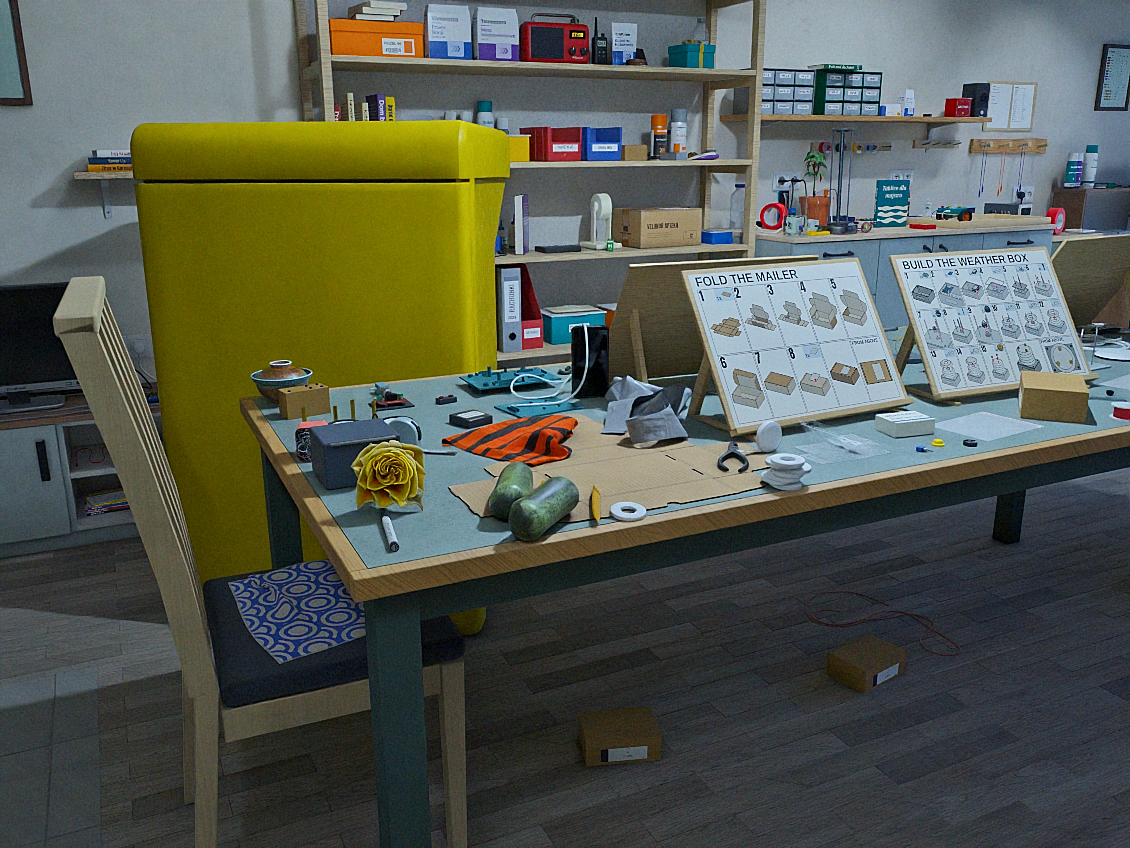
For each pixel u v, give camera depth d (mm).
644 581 2859
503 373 2135
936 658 2418
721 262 1934
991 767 1991
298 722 1512
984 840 1781
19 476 2977
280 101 3402
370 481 1345
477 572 1230
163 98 3241
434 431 1770
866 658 2302
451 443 1693
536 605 2712
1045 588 2799
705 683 2312
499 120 3698
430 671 1585
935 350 1958
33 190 3143
